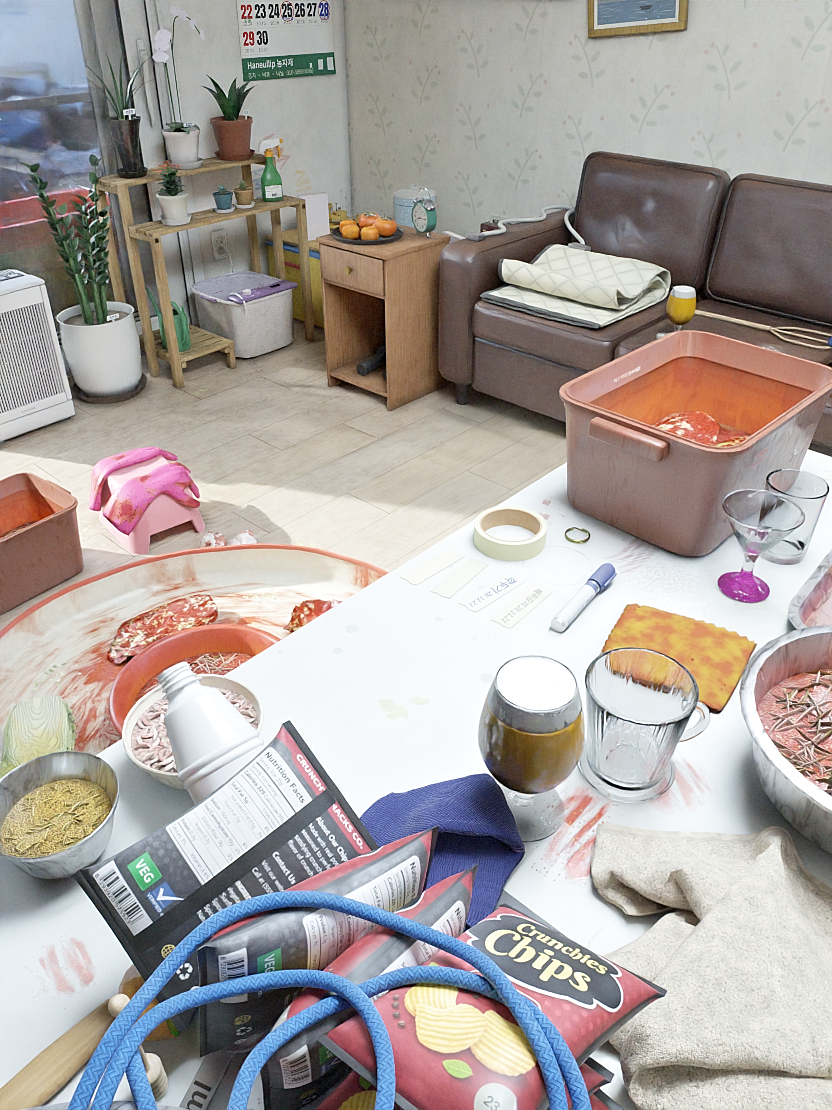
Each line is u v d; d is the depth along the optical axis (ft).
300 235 11.215
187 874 1.774
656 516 3.333
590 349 8.358
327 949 1.681
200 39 10.625
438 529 8.002
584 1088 1.356
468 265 9.072
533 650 2.913
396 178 12.665
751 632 2.985
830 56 8.231
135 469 7.865
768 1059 1.653
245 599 7.107
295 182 12.560
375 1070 1.417
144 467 7.895
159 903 1.753
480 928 1.712
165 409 10.201
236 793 1.858
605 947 2.023
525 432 9.655
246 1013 1.660
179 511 7.749
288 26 11.433
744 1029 1.693
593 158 9.594
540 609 3.098
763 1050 1.661
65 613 6.808
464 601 3.132
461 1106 1.323
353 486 8.666
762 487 3.472
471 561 3.342
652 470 3.238
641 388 3.877
